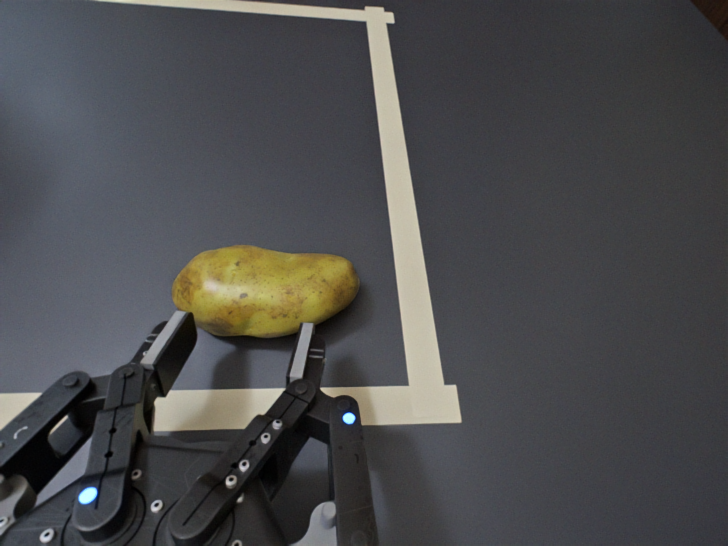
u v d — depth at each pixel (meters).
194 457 0.136
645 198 0.341
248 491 0.129
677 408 0.247
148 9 0.416
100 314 0.243
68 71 0.354
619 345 0.266
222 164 0.315
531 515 0.209
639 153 0.371
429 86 0.394
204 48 0.391
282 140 0.335
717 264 0.311
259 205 0.297
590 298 0.283
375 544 0.118
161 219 0.283
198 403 0.222
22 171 0.293
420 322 0.260
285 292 0.212
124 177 0.299
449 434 0.226
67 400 0.148
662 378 0.256
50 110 0.327
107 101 0.339
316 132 0.344
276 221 0.291
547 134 0.373
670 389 0.253
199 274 0.211
